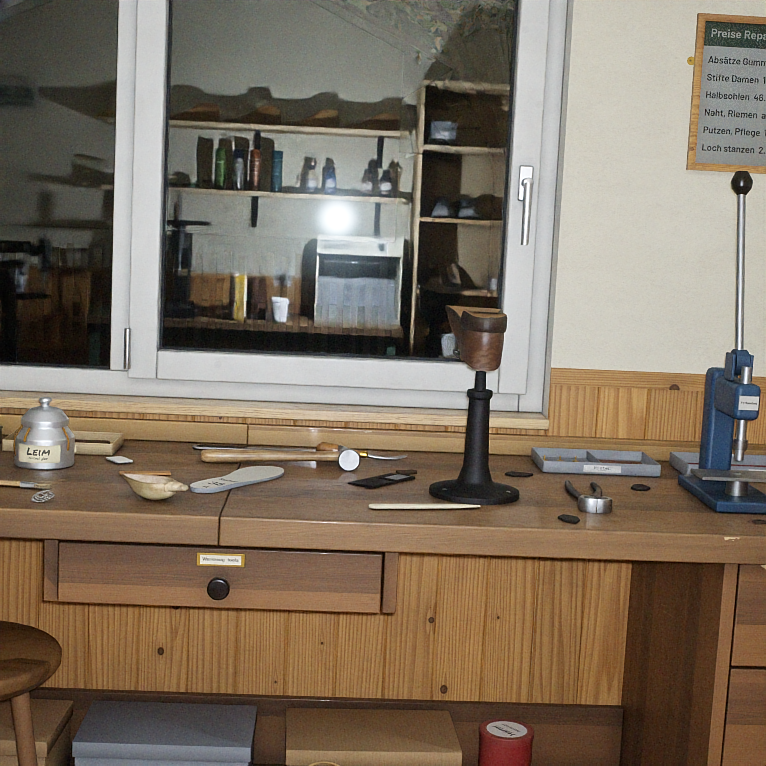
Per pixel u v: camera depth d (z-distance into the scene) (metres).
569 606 2.536
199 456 2.287
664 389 2.481
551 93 2.462
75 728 2.456
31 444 2.093
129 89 2.430
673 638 2.172
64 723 2.353
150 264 2.452
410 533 1.848
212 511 1.864
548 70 2.456
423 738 2.323
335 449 2.336
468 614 2.530
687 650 2.086
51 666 1.939
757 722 1.948
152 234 2.444
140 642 2.511
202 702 2.459
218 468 2.186
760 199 2.449
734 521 1.961
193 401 2.472
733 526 1.926
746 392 2.042
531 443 2.448
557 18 2.444
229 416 2.432
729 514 2.010
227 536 1.838
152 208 2.438
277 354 2.510
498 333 1.984
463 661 2.542
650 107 2.418
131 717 2.354
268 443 2.428
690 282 2.464
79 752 2.234
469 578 2.521
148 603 1.898
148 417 2.455
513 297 2.487
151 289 2.458
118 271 2.473
